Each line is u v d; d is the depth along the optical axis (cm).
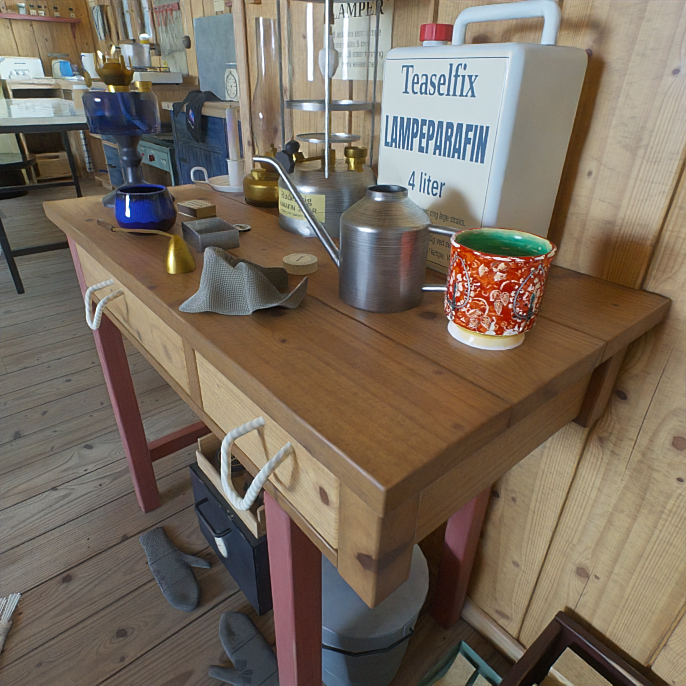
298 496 42.7
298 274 56.4
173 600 98.3
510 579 85.5
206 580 104.3
